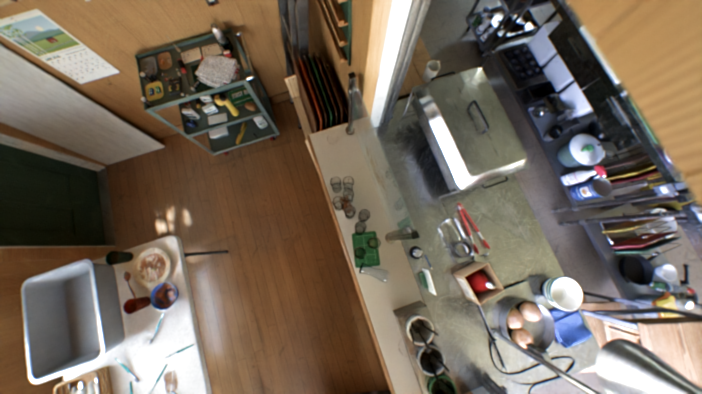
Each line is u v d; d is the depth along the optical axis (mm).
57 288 1247
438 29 2500
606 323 1165
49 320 1174
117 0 1178
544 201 2118
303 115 1636
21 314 1343
